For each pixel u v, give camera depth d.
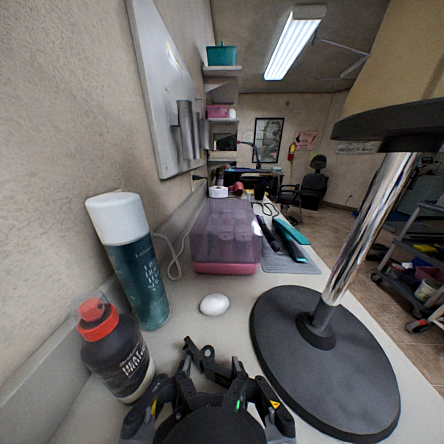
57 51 0.172
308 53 1.894
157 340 0.243
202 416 0.089
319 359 0.204
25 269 0.148
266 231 0.477
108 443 0.156
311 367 0.198
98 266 0.232
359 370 0.196
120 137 0.272
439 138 0.101
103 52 0.233
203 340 0.243
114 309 0.139
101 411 0.176
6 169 0.134
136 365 0.159
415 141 0.105
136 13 0.287
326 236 2.283
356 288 1.390
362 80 0.103
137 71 0.317
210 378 0.196
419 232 2.259
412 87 0.081
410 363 0.218
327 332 0.220
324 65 2.145
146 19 0.320
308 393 0.179
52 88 0.168
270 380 0.197
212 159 1.204
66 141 0.183
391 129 0.090
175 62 0.488
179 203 0.602
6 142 0.134
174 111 0.489
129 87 0.294
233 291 0.331
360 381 0.187
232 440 0.077
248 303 0.305
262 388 0.147
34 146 0.153
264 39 1.669
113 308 0.139
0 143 0.131
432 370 0.860
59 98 0.175
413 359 0.906
